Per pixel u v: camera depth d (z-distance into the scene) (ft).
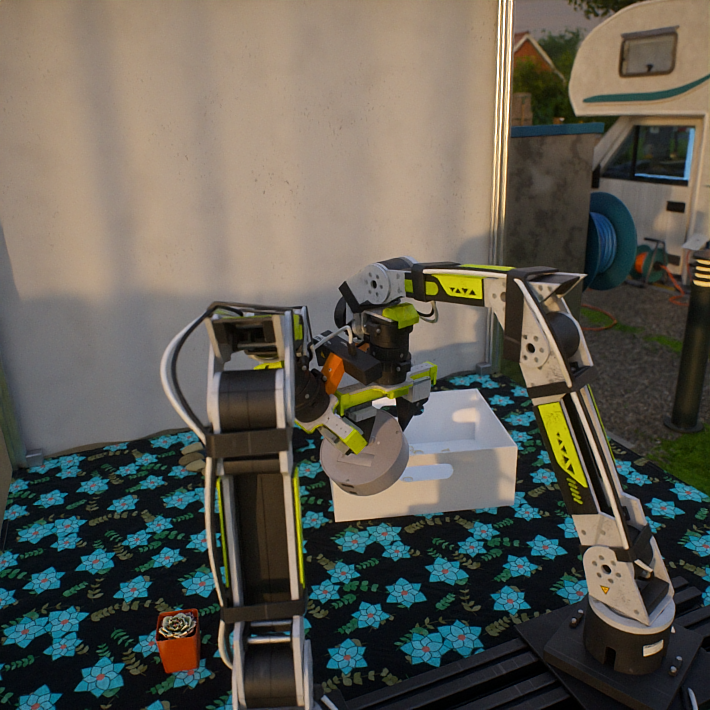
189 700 2.554
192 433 4.770
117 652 2.803
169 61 4.015
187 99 4.126
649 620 2.255
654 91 17.020
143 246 4.355
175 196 4.290
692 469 8.524
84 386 4.518
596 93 18.869
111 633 2.910
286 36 4.217
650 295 16.353
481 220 5.247
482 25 4.728
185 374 4.717
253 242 4.610
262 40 4.187
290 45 4.243
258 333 2.473
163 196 4.269
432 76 4.678
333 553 3.399
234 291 4.689
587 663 2.403
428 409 4.383
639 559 2.263
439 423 4.430
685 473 8.440
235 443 1.684
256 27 4.151
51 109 3.880
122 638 2.880
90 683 2.646
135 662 2.747
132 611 3.041
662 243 16.724
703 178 16.175
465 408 4.409
